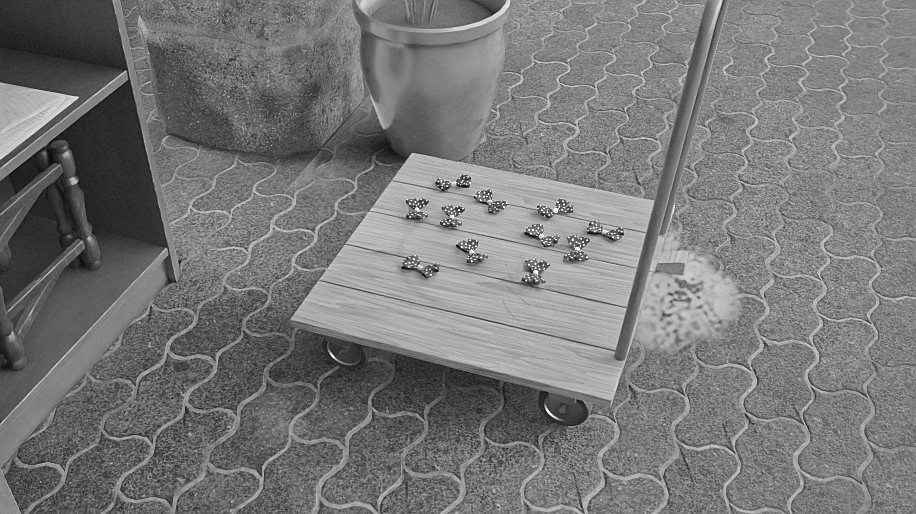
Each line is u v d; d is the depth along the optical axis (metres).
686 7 3.292
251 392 1.918
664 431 1.844
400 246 2.056
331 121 2.629
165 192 2.444
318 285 1.958
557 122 2.712
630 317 1.725
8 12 1.861
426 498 1.723
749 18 3.231
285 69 2.418
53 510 1.696
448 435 1.835
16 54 1.897
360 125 2.693
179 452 1.800
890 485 1.744
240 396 1.910
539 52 3.031
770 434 1.837
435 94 2.344
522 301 1.922
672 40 3.101
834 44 3.090
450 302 1.919
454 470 1.771
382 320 1.878
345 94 2.688
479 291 1.945
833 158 2.575
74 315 1.938
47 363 1.833
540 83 2.879
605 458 1.794
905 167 2.543
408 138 2.476
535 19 3.212
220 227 2.336
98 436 1.831
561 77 2.907
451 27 2.387
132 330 2.053
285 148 2.547
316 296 1.932
